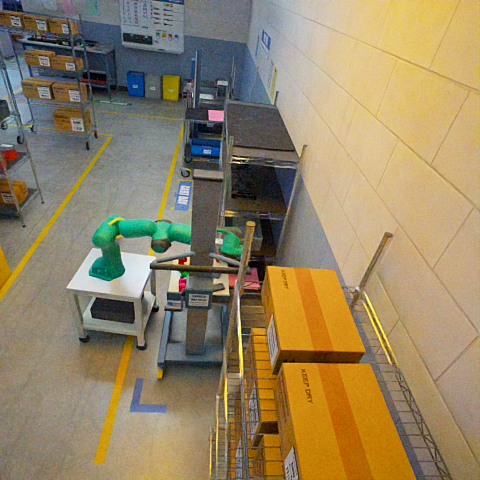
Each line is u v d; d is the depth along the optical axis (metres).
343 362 0.848
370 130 1.261
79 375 2.150
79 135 4.604
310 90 2.071
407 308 0.960
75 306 2.088
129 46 6.510
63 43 5.972
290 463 0.660
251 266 2.956
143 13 6.280
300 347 0.811
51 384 2.083
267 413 0.977
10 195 3.148
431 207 0.890
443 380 0.803
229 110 2.631
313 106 1.987
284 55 2.918
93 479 1.731
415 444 0.885
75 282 2.029
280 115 2.695
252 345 1.184
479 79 0.764
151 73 6.912
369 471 0.614
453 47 0.855
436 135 0.891
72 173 4.148
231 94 4.654
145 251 3.175
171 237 1.853
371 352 1.137
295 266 2.124
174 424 1.987
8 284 2.658
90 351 2.292
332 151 1.634
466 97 0.797
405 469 0.625
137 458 1.826
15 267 2.810
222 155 2.890
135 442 1.886
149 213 3.675
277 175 2.857
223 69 6.955
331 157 1.641
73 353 2.264
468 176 0.772
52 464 1.761
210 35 6.563
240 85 7.167
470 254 0.750
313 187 1.884
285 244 2.417
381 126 1.182
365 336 1.185
